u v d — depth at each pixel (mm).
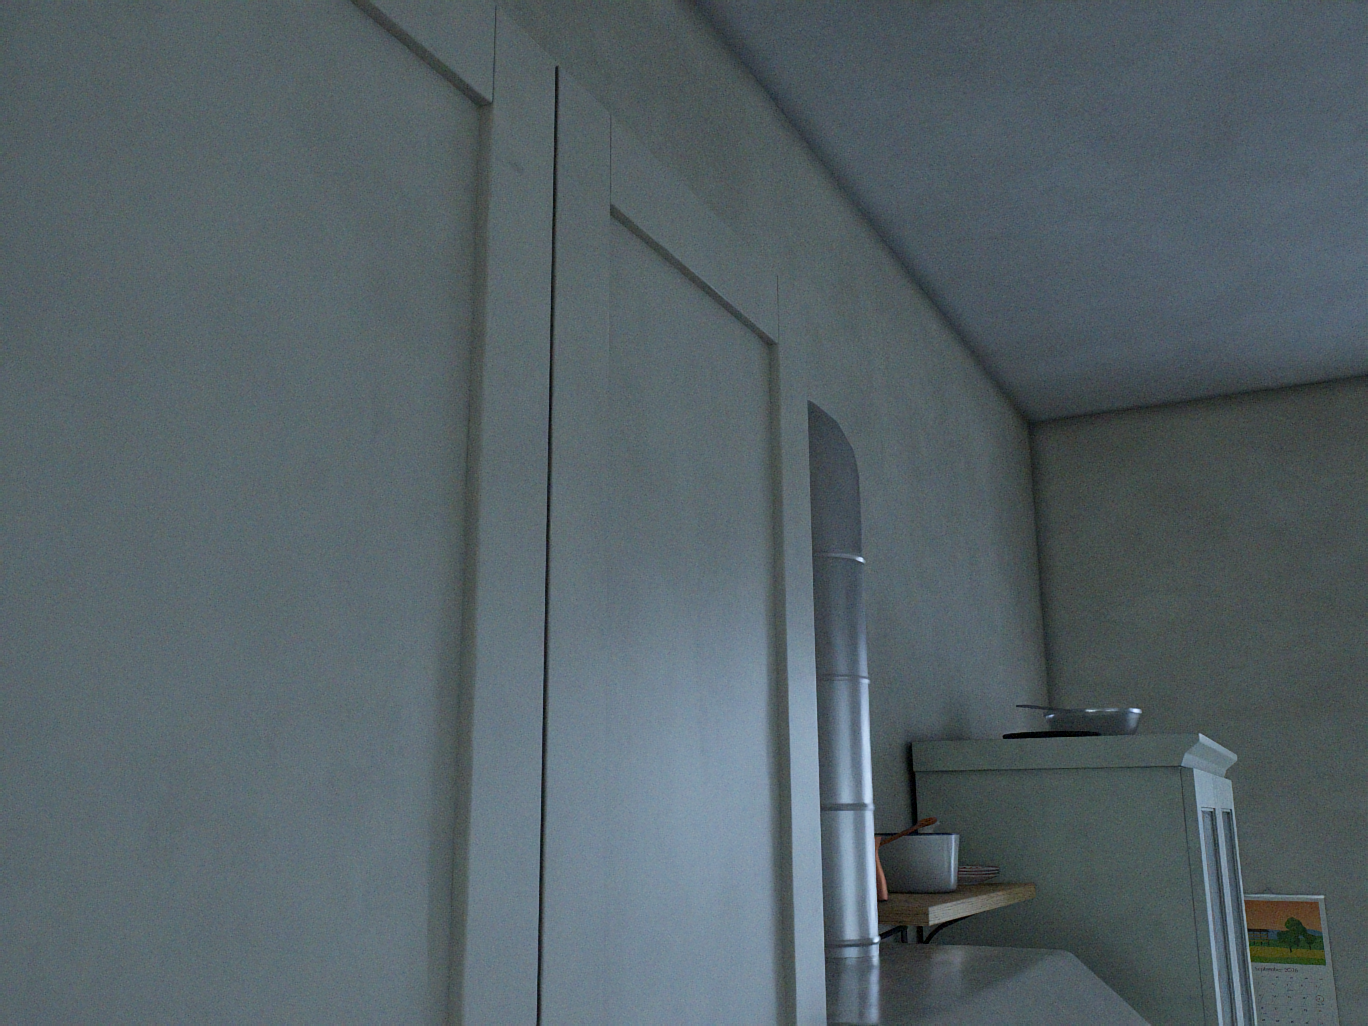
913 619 2327
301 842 455
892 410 2357
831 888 1351
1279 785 3097
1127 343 2969
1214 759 2366
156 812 401
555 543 617
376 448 517
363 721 492
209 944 414
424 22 567
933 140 2075
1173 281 2627
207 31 459
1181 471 3354
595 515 655
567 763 604
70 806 374
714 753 768
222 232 454
